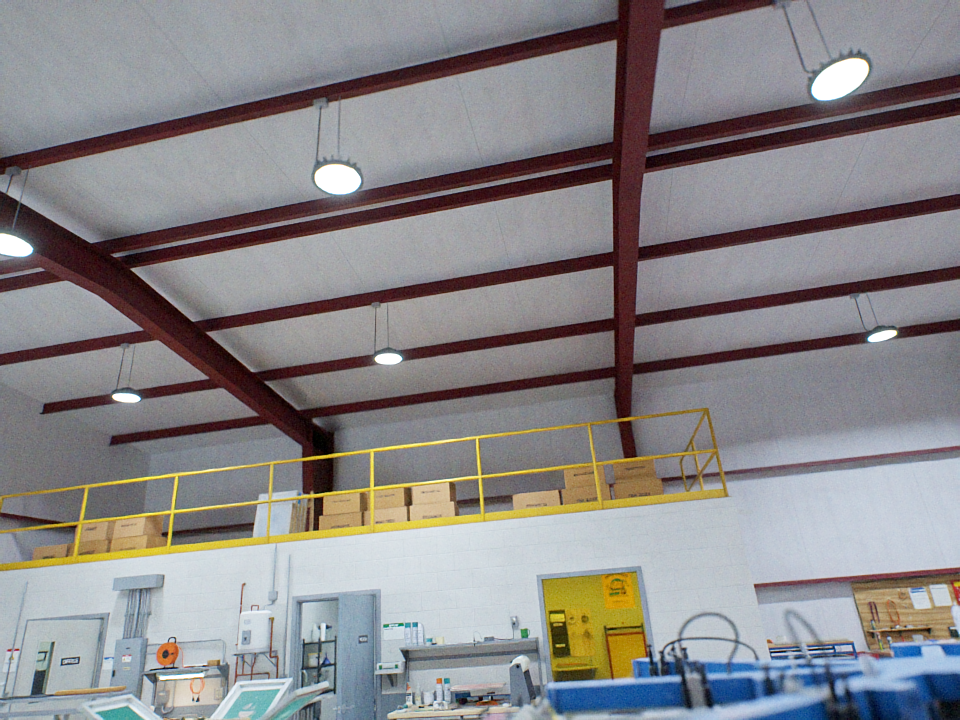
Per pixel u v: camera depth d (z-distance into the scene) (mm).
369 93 4542
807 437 9836
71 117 4770
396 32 4280
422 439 11127
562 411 10802
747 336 9154
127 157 5275
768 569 9248
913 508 9168
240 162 5476
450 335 8672
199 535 11293
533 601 6729
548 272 7218
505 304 8044
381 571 7180
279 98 4716
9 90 4461
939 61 5051
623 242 6095
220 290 7442
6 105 4594
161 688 7180
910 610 8650
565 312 8295
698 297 8139
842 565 9075
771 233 6841
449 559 7076
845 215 6746
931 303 8590
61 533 9842
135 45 4187
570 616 9464
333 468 11261
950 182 6436
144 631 7432
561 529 6954
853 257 7526
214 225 6250
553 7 4200
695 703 3071
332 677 9556
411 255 7039
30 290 7244
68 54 4208
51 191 5627
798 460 9735
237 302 7683
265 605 7103
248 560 7553
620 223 5839
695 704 3069
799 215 6777
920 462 9379
